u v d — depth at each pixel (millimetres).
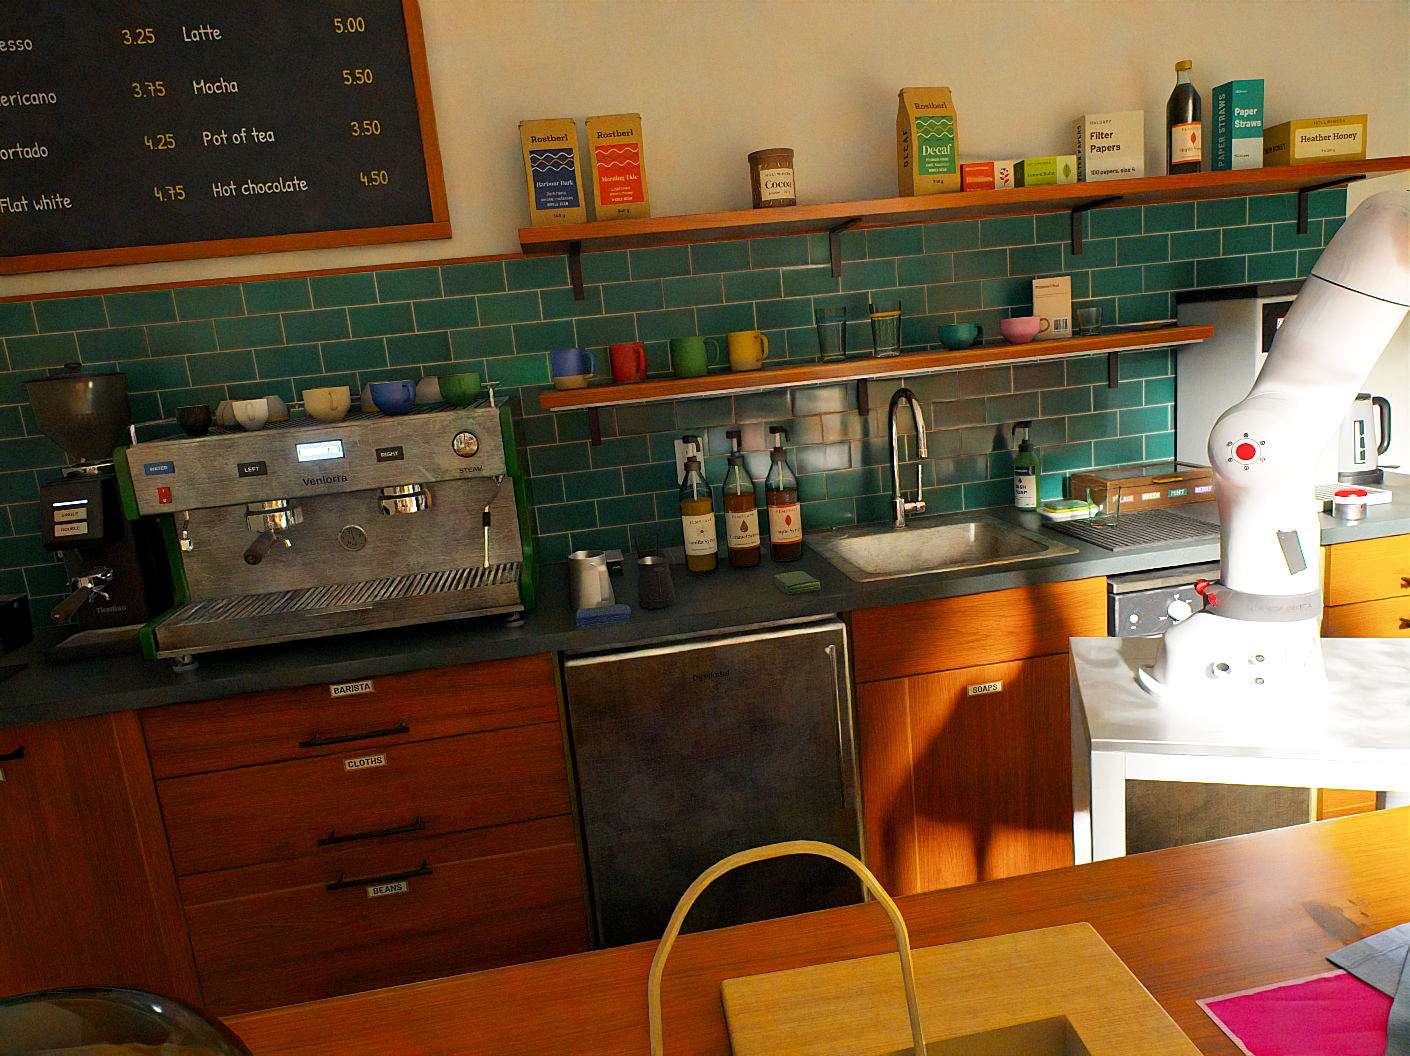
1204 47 2416
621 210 2136
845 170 2339
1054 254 2446
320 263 2202
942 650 1952
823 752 1906
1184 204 2473
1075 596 1974
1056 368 2502
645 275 2305
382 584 1917
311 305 2207
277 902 1841
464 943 1913
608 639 1813
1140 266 2486
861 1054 639
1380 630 2099
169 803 1776
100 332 2152
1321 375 1130
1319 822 890
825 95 2300
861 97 2314
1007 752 2017
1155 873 837
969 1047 325
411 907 1883
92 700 1693
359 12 2106
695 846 1902
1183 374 2501
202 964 1841
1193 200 2471
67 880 1774
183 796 1778
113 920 1800
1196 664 1228
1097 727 1180
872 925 803
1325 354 1094
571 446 2353
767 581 2019
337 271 2198
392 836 1851
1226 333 2322
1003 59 2347
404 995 773
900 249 2385
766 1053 648
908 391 2203
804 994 702
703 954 787
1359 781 1072
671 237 2192
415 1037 723
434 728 1825
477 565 1996
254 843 1813
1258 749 1095
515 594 1818
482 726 1838
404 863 1865
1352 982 684
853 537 2343
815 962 764
